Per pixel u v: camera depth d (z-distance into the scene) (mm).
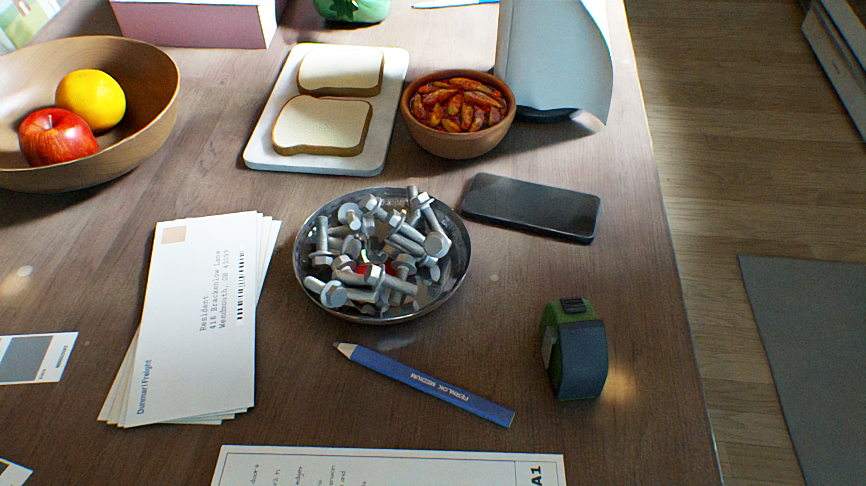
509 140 799
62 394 563
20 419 547
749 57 2602
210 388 556
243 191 739
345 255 639
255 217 698
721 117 2332
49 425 543
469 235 654
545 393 559
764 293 1772
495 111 757
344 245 646
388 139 786
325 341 597
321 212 686
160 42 950
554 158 775
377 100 841
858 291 1775
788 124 2300
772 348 1651
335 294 584
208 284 635
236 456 522
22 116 799
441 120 749
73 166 658
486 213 699
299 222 704
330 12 968
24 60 801
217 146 795
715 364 1629
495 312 619
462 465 515
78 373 577
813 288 1783
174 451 526
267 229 691
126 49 821
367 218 671
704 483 505
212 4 902
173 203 726
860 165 2146
